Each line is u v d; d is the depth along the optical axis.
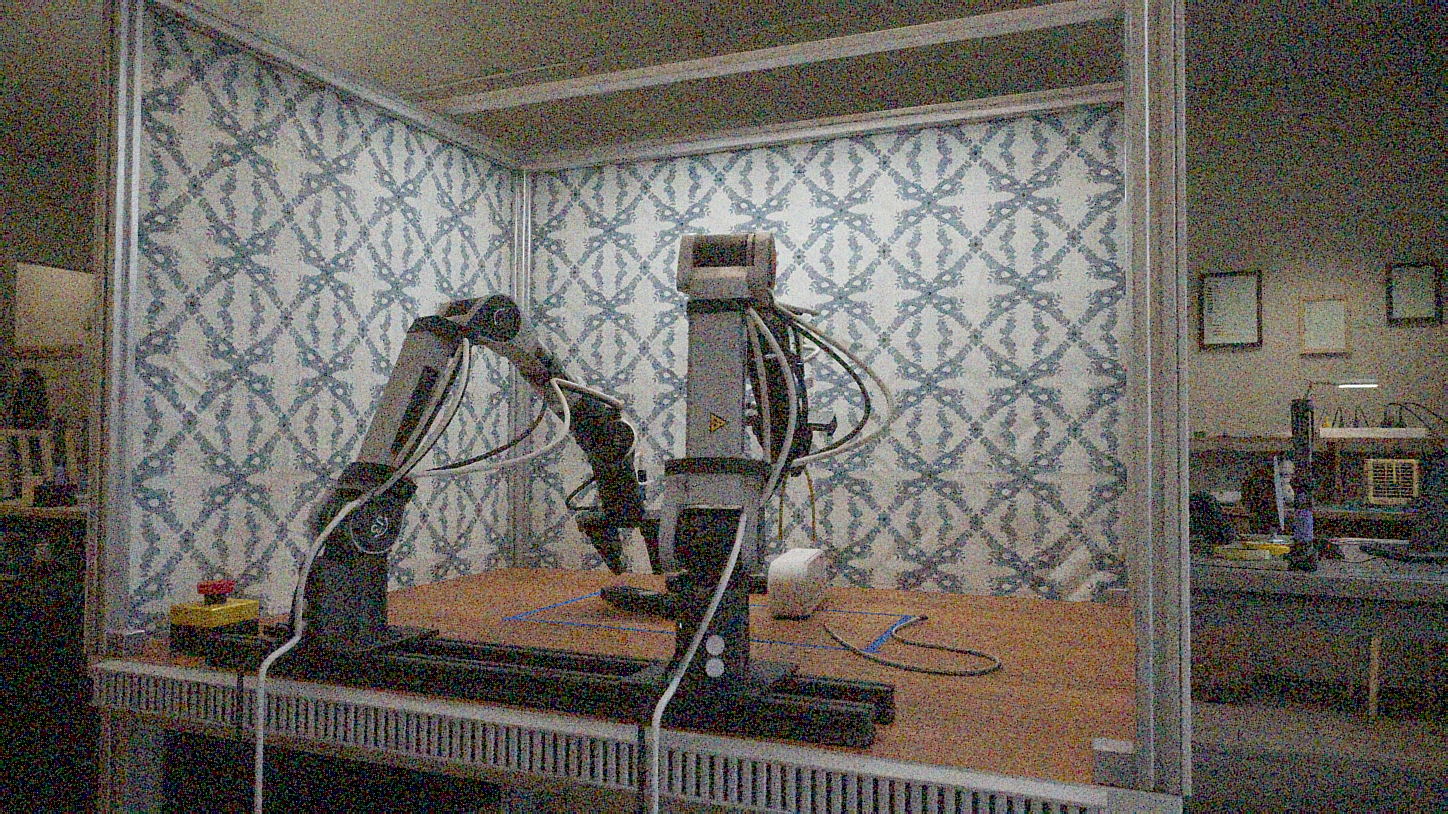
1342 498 4.144
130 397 1.151
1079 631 1.294
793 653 1.151
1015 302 1.587
